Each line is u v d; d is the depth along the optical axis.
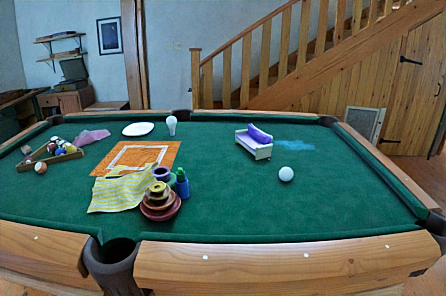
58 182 0.804
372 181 0.870
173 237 0.557
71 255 0.469
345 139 1.224
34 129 1.220
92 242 0.520
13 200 0.677
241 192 0.804
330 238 0.555
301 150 1.110
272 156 1.047
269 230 0.643
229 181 0.862
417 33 1.986
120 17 2.771
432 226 0.628
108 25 2.823
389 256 0.483
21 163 0.868
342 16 1.987
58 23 2.735
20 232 0.499
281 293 0.567
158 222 0.658
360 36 2.072
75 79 2.879
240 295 0.567
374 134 2.620
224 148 1.107
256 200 0.765
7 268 0.576
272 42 3.021
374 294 0.584
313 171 0.936
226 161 0.996
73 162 0.950
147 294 0.584
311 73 2.292
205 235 0.572
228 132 1.287
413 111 2.459
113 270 0.455
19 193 0.718
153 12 2.786
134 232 0.615
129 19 2.698
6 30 2.462
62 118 1.481
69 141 1.156
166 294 0.568
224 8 2.791
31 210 0.645
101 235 0.569
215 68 3.205
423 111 2.453
